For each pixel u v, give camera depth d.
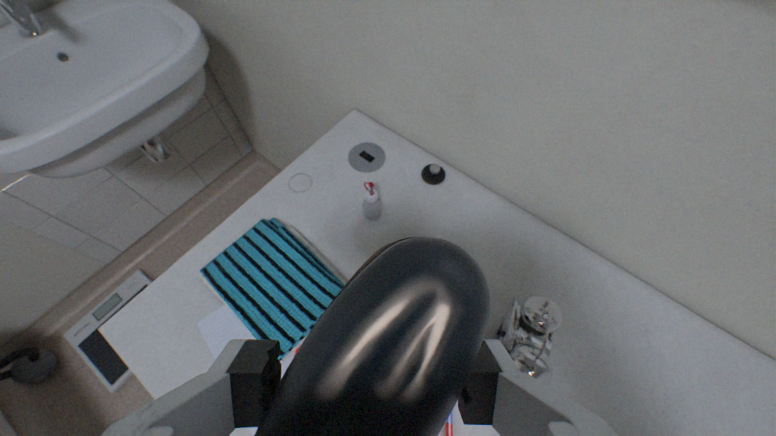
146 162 1.114
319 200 0.590
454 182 0.612
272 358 0.095
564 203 0.516
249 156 1.498
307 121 0.912
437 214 0.578
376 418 0.074
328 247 0.545
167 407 0.071
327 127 0.859
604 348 0.473
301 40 0.658
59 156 0.573
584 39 0.338
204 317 0.488
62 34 0.691
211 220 1.404
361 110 0.699
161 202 1.253
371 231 0.561
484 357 0.092
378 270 0.081
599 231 0.511
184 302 0.499
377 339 0.074
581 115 0.397
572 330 0.485
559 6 0.332
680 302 0.508
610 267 0.533
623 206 0.451
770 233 0.356
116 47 0.770
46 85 0.711
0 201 0.853
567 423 0.069
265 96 0.976
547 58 0.375
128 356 0.462
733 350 0.473
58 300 1.147
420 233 0.560
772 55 0.262
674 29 0.288
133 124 0.654
